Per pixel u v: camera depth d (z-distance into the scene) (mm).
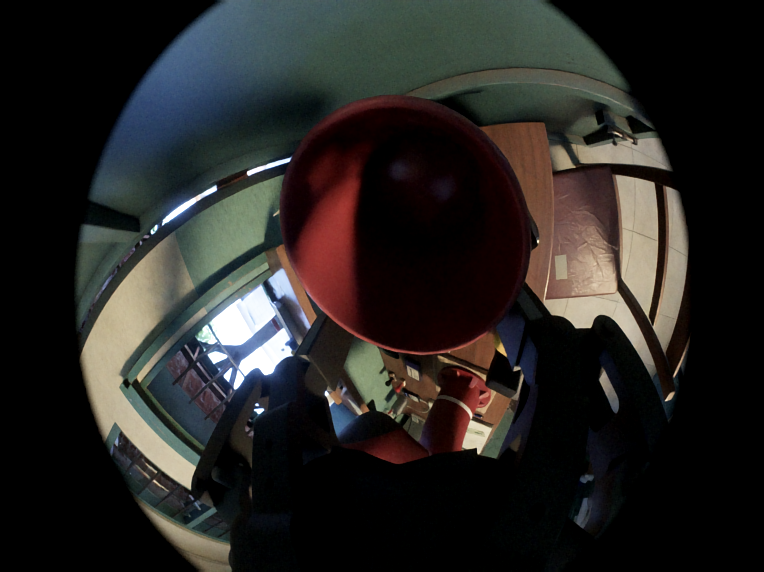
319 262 77
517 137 172
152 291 185
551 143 428
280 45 63
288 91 163
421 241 138
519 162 193
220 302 357
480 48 96
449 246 117
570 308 701
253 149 299
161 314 211
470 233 100
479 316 59
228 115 130
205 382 1448
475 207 103
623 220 259
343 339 86
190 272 279
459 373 502
